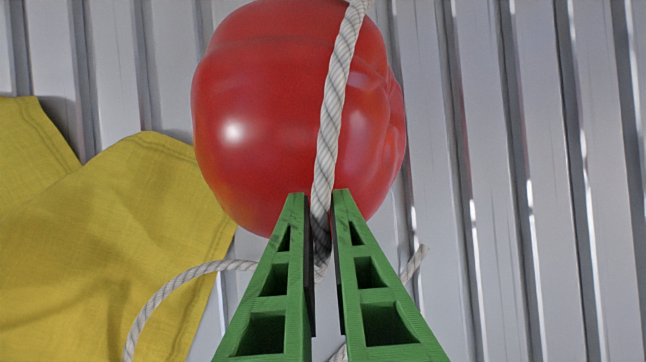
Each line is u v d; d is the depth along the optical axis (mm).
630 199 208
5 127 179
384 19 207
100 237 184
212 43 123
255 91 105
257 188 113
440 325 194
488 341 195
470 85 196
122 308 184
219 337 191
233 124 107
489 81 196
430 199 195
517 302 196
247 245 192
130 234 187
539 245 196
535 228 196
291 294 70
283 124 104
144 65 199
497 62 196
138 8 198
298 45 105
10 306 157
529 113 197
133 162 181
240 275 192
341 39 90
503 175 196
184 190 189
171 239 190
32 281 166
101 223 184
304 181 109
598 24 198
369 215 133
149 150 182
